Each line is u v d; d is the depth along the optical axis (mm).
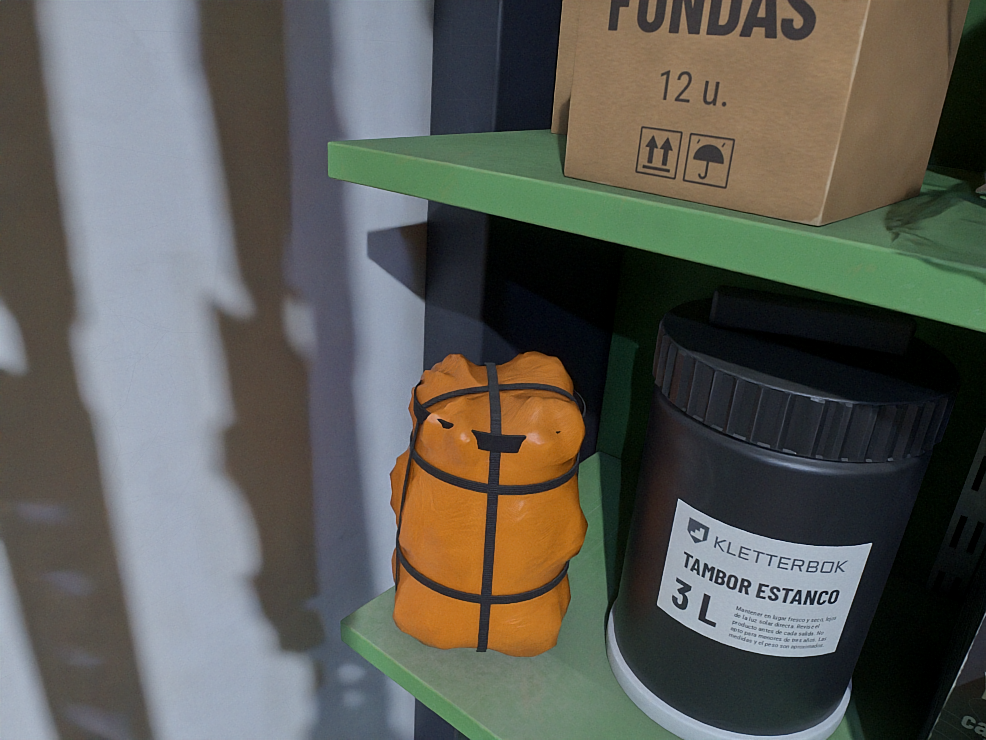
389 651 456
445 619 434
